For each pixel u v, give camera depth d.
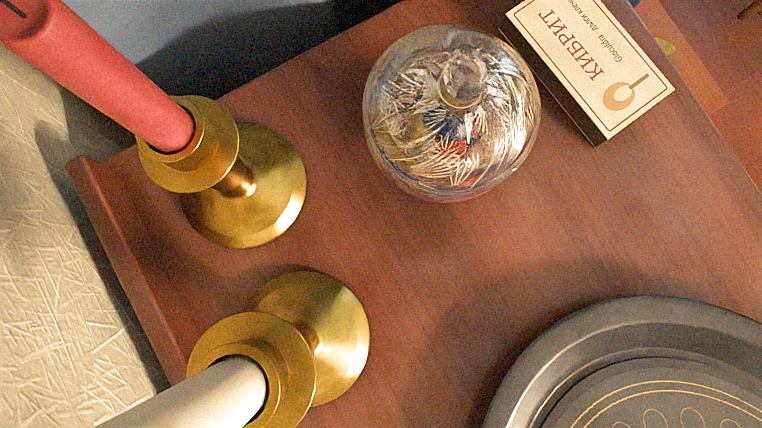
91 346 0.260
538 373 0.313
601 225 0.346
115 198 0.319
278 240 0.344
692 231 0.345
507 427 0.309
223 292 0.338
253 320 0.192
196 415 0.109
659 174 0.351
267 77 0.361
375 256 0.342
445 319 0.336
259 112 0.357
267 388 0.170
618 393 0.325
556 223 0.346
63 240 0.289
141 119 0.183
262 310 0.325
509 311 0.337
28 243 0.255
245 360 0.167
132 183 0.349
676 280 0.340
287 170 0.340
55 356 0.229
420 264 0.342
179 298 0.332
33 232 0.265
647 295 0.319
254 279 0.340
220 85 0.493
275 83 0.361
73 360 0.240
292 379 0.188
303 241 0.344
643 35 0.367
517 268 0.341
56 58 0.133
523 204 0.348
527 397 0.314
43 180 0.304
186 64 0.437
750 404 0.324
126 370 0.279
